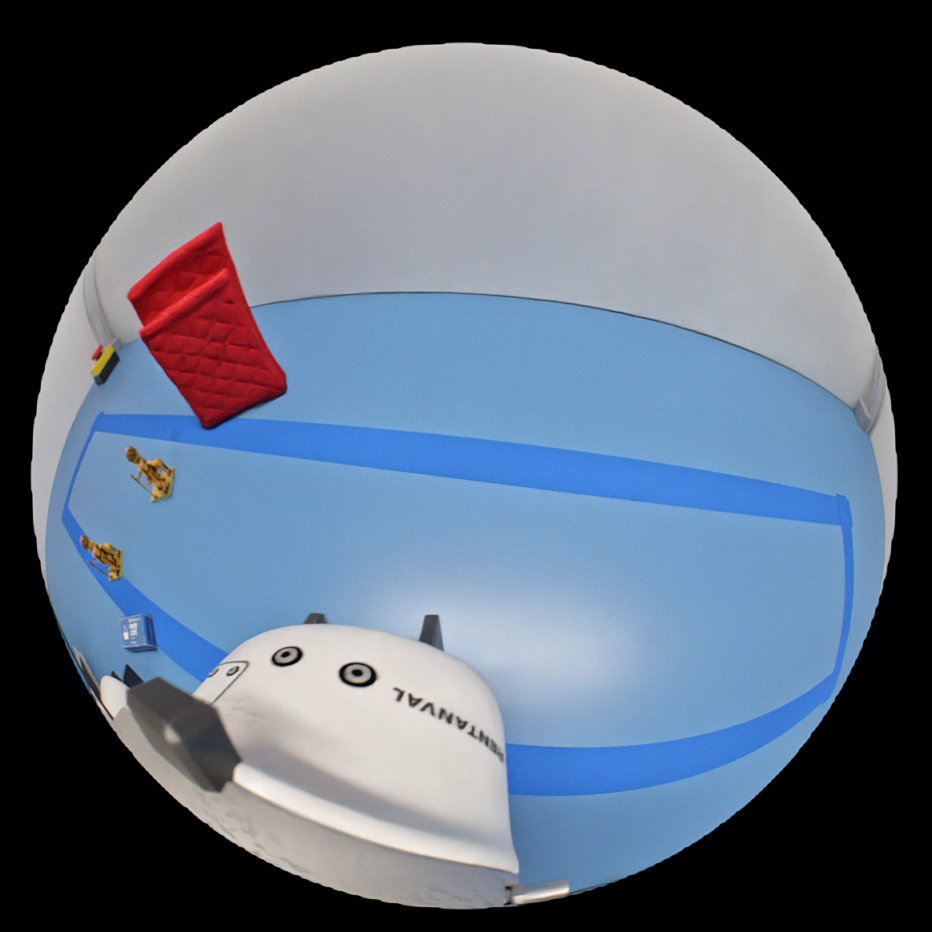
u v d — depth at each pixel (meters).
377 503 0.230
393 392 0.280
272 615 0.192
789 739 0.088
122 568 0.204
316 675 0.052
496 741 0.054
